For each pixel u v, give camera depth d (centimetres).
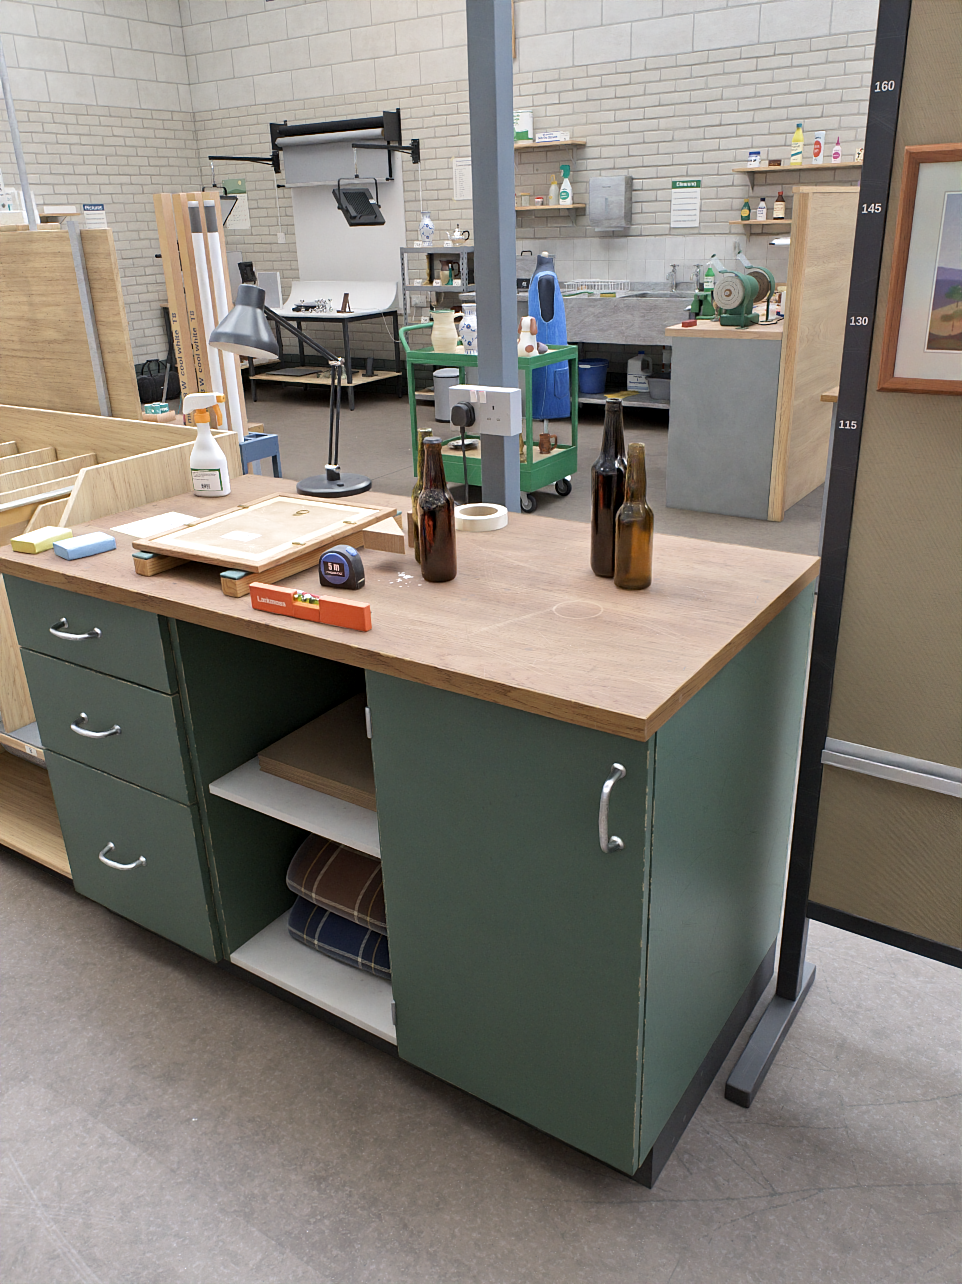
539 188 764.3
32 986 212.8
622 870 134.5
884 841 173.7
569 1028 151.0
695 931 156.4
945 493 148.9
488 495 212.1
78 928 229.9
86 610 184.3
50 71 807.4
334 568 165.7
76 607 185.8
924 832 169.1
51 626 187.0
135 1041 197.4
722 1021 181.1
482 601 159.4
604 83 710.6
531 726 134.6
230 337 192.7
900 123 136.0
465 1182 166.2
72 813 214.0
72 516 209.9
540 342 557.4
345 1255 155.2
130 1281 152.5
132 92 870.5
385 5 782.6
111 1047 196.2
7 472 274.0
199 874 194.1
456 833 150.0
